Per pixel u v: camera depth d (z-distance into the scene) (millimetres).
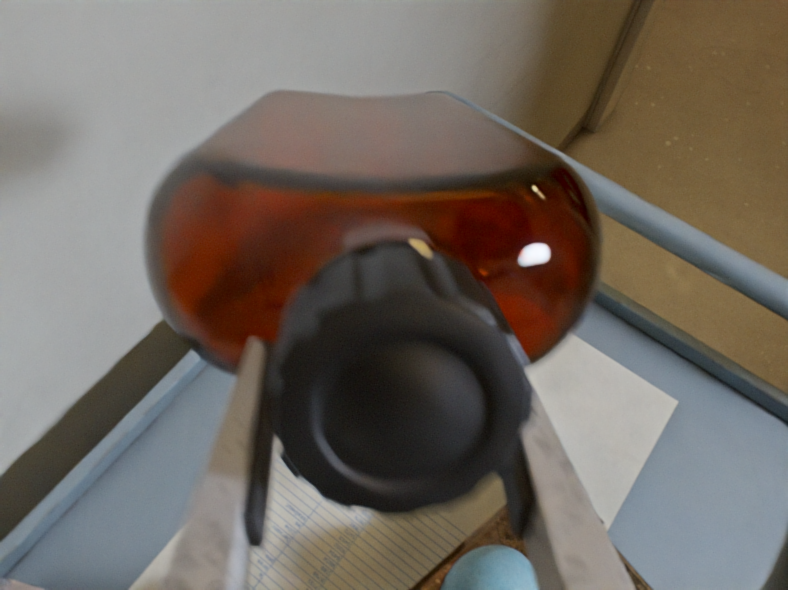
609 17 1382
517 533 86
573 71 1386
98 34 363
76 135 390
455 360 75
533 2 931
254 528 82
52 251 427
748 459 523
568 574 73
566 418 533
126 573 466
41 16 329
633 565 482
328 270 84
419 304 72
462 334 73
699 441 529
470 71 877
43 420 522
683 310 1611
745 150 1865
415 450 77
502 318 79
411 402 74
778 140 1887
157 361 619
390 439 76
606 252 1682
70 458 588
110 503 488
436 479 80
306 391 74
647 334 573
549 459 86
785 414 533
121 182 444
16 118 350
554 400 540
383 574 472
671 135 1880
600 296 573
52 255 429
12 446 508
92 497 490
